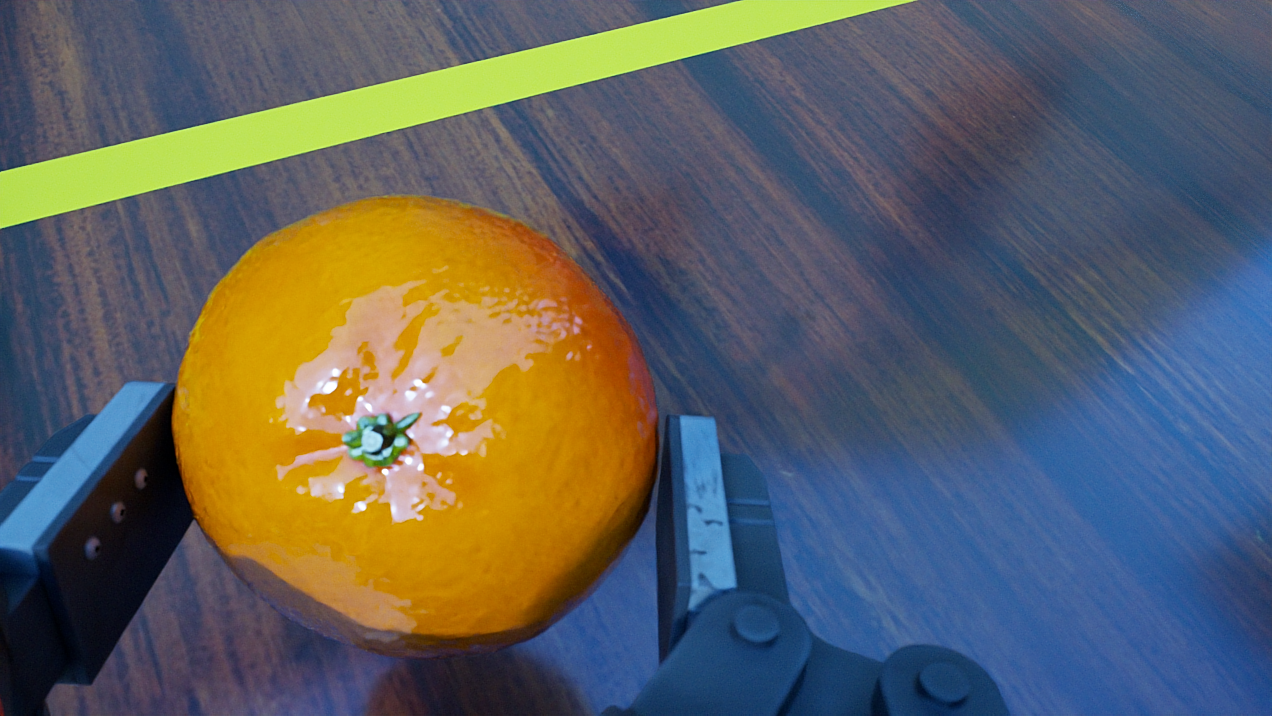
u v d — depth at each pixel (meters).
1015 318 0.268
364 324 0.111
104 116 0.290
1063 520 0.229
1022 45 0.352
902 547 0.221
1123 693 0.204
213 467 0.116
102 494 0.113
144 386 0.130
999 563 0.220
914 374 0.253
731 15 0.349
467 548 0.112
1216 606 0.218
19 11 0.318
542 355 0.115
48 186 0.270
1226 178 0.314
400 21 0.331
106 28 0.316
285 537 0.113
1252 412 0.254
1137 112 0.332
